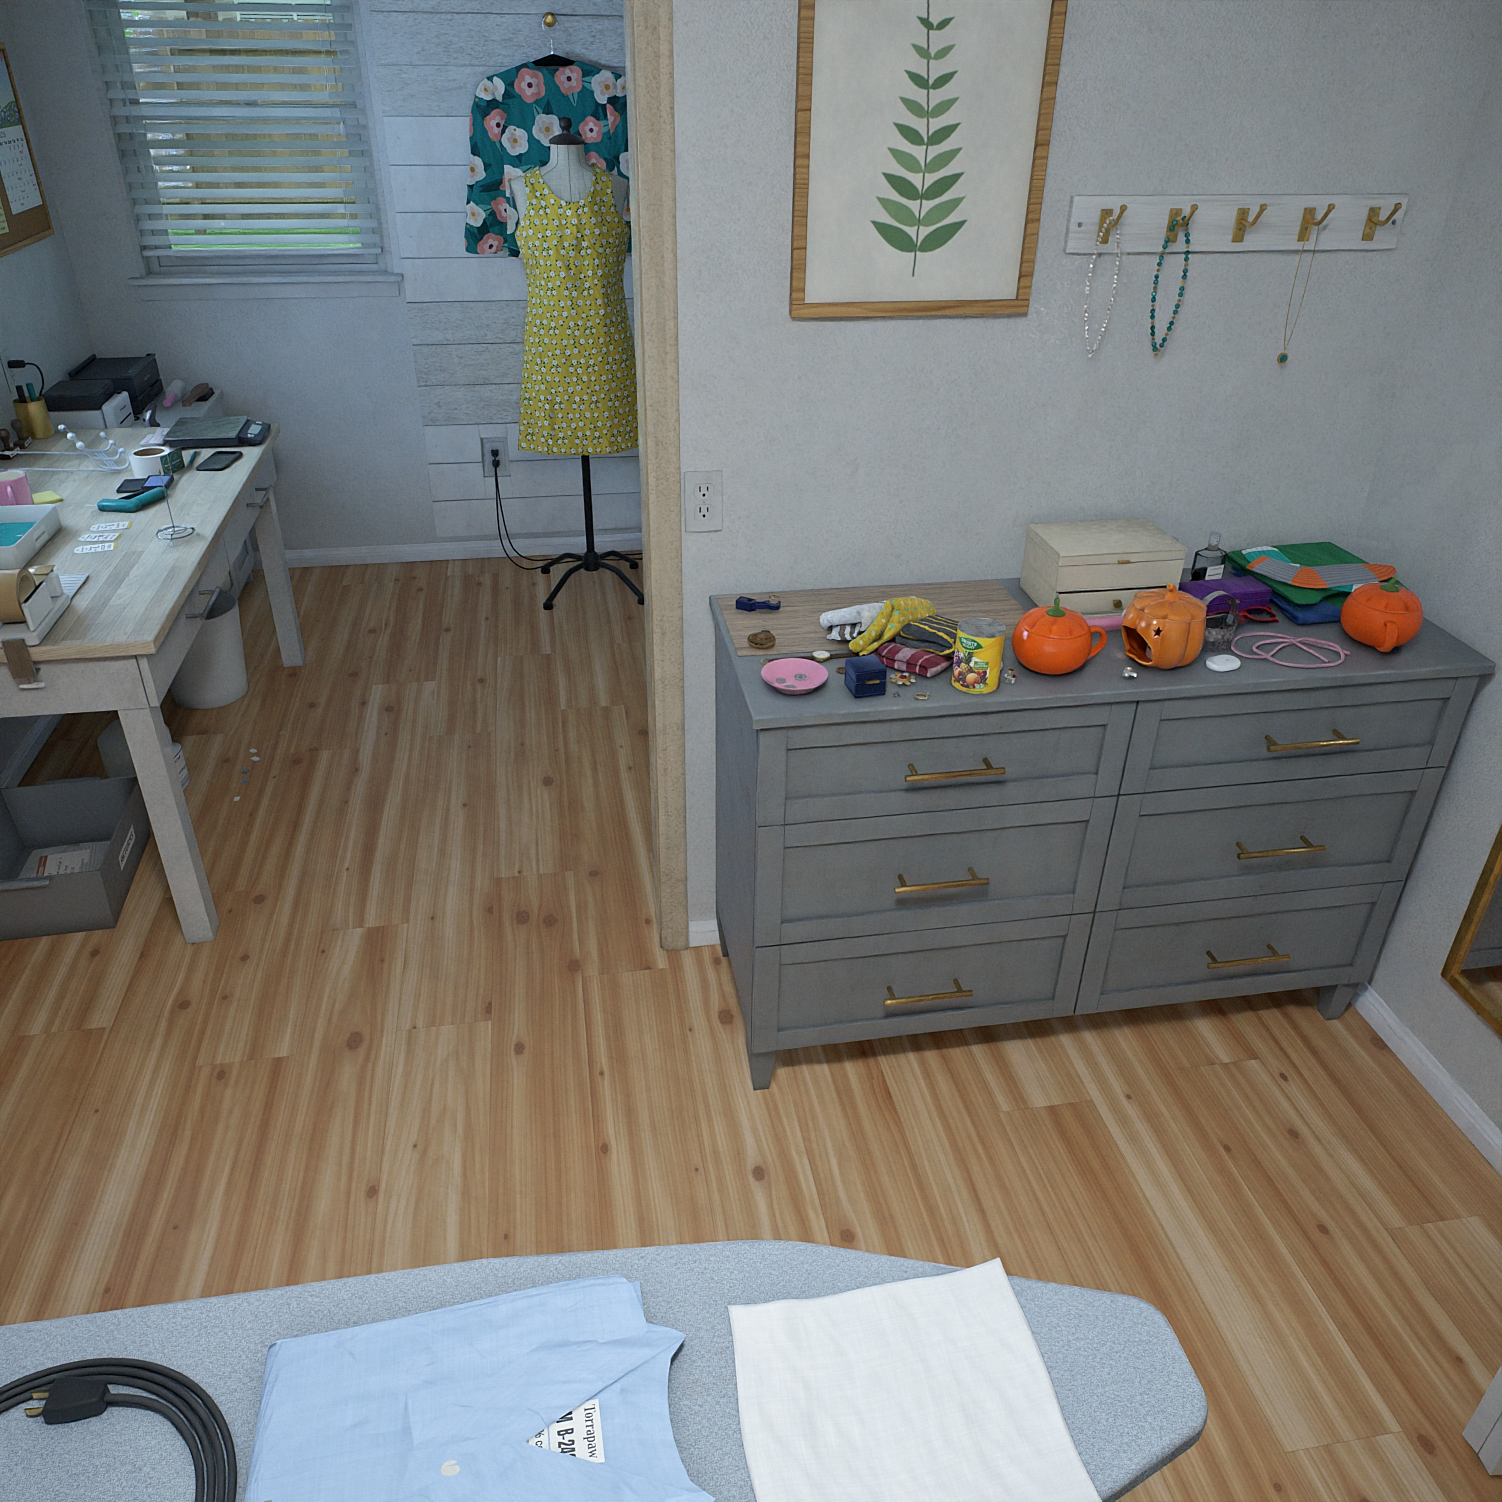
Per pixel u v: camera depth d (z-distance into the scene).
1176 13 1.893
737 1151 2.202
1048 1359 0.939
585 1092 2.319
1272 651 2.063
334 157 3.901
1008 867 2.121
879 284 2.015
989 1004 2.289
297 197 3.906
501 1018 2.489
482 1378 0.894
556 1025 2.474
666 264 1.939
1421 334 2.222
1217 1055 2.428
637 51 1.785
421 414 4.335
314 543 4.519
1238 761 2.084
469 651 3.958
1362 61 1.979
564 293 3.778
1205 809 2.131
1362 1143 2.239
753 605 2.182
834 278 1.997
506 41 3.797
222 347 4.118
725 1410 0.900
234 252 3.953
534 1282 0.990
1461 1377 1.848
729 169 1.897
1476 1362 1.869
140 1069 2.353
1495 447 2.070
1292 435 2.307
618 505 4.636
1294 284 2.154
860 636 2.011
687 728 2.407
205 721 3.534
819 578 2.288
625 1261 1.008
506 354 4.280
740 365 2.057
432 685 3.749
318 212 3.938
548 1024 2.476
